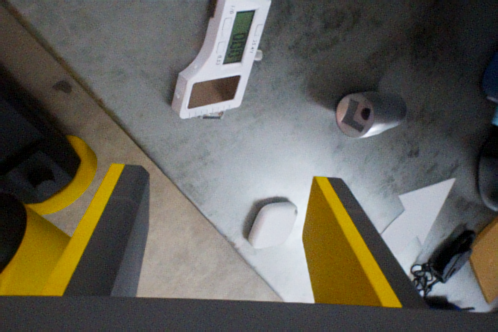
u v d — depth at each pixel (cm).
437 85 38.2
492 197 53.5
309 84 29.3
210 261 179.9
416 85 36.4
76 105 114.9
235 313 5.1
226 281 193.5
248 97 26.9
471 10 35.3
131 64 21.6
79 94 113.8
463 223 59.1
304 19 26.2
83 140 120.9
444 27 34.5
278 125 29.6
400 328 5.2
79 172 103.6
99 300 5.1
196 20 22.3
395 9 30.3
